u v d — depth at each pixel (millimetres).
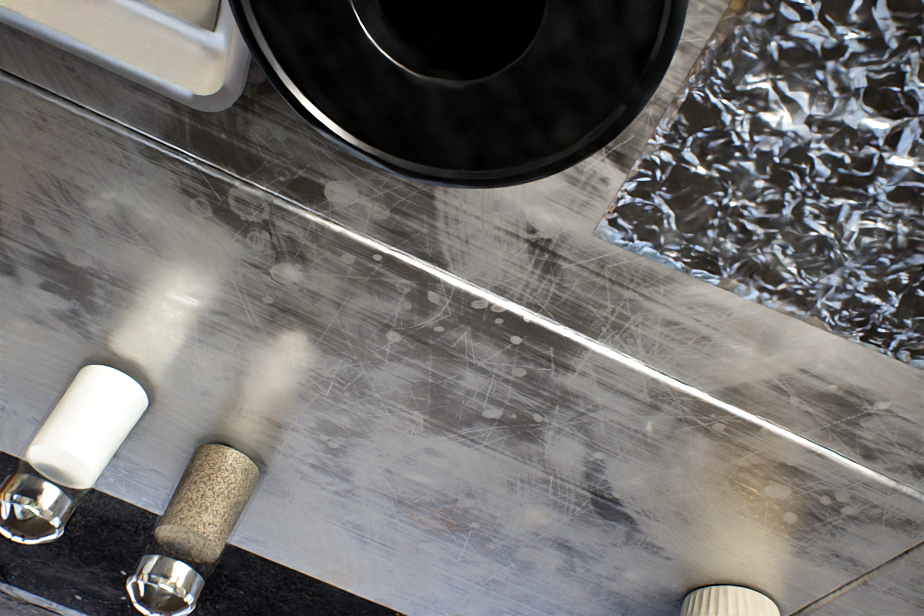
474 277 318
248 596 2734
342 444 412
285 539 490
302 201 311
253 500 468
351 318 349
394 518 448
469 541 448
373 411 389
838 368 310
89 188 330
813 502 365
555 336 330
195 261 346
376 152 185
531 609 483
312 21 168
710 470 365
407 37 177
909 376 305
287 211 316
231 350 381
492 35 183
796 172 259
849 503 360
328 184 303
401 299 335
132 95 295
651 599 447
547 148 176
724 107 250
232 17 258
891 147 247
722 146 259
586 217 288
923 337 292
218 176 312
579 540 424
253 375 390
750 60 239
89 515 2586
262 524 484
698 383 331
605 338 325
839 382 314
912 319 287
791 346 307
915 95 235
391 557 477
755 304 298
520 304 323
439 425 385
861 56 231
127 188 326
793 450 345
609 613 467
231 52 249
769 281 290
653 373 334
